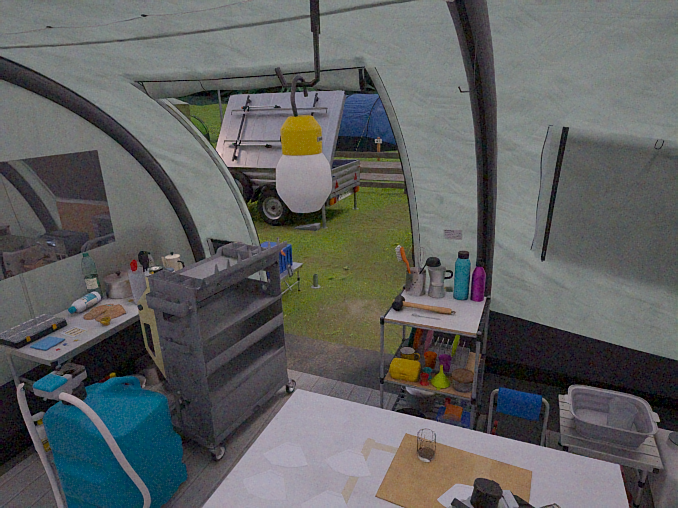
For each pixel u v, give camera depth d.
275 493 1.375
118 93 2.476
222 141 7.326
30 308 2.508
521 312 2.841
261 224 7.189
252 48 1.755
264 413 2.802
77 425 1.806
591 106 1.679
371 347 3.516
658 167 1.736
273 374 2.763
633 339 2.526
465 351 2.608
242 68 1.947
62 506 2.055
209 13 1.494
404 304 2.348
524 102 1.809
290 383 2.931
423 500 1.331
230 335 2.722
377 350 3.471
